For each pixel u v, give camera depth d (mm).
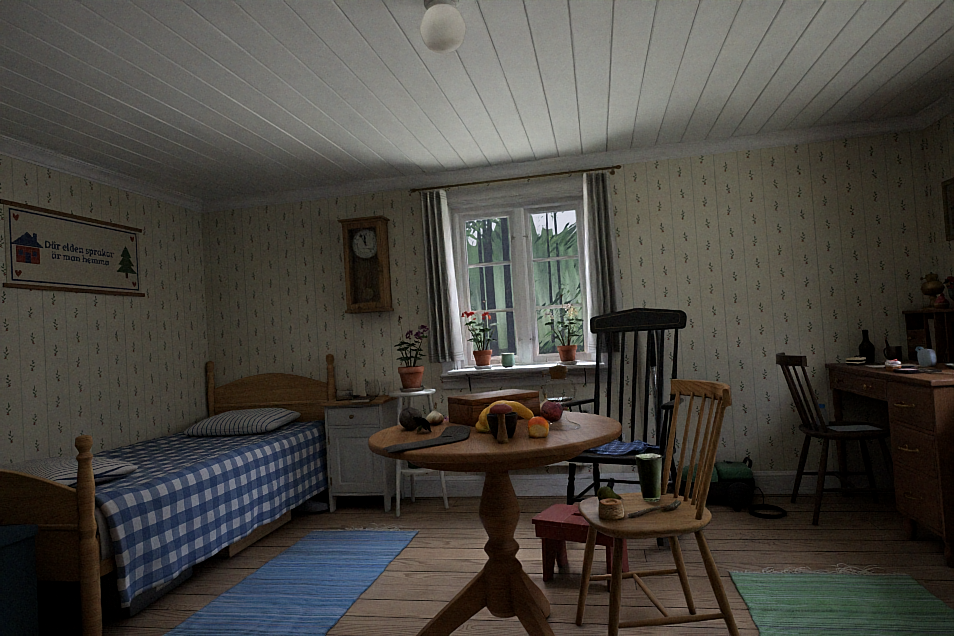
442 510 3613
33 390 2958
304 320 4151
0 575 1871
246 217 4251
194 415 4108
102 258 3420
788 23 2218
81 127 2786
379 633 2139
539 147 3524
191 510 2562
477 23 2079
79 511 2078
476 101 2771
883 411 3429
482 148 3474
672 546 2094
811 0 2066
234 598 2506
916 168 3413
